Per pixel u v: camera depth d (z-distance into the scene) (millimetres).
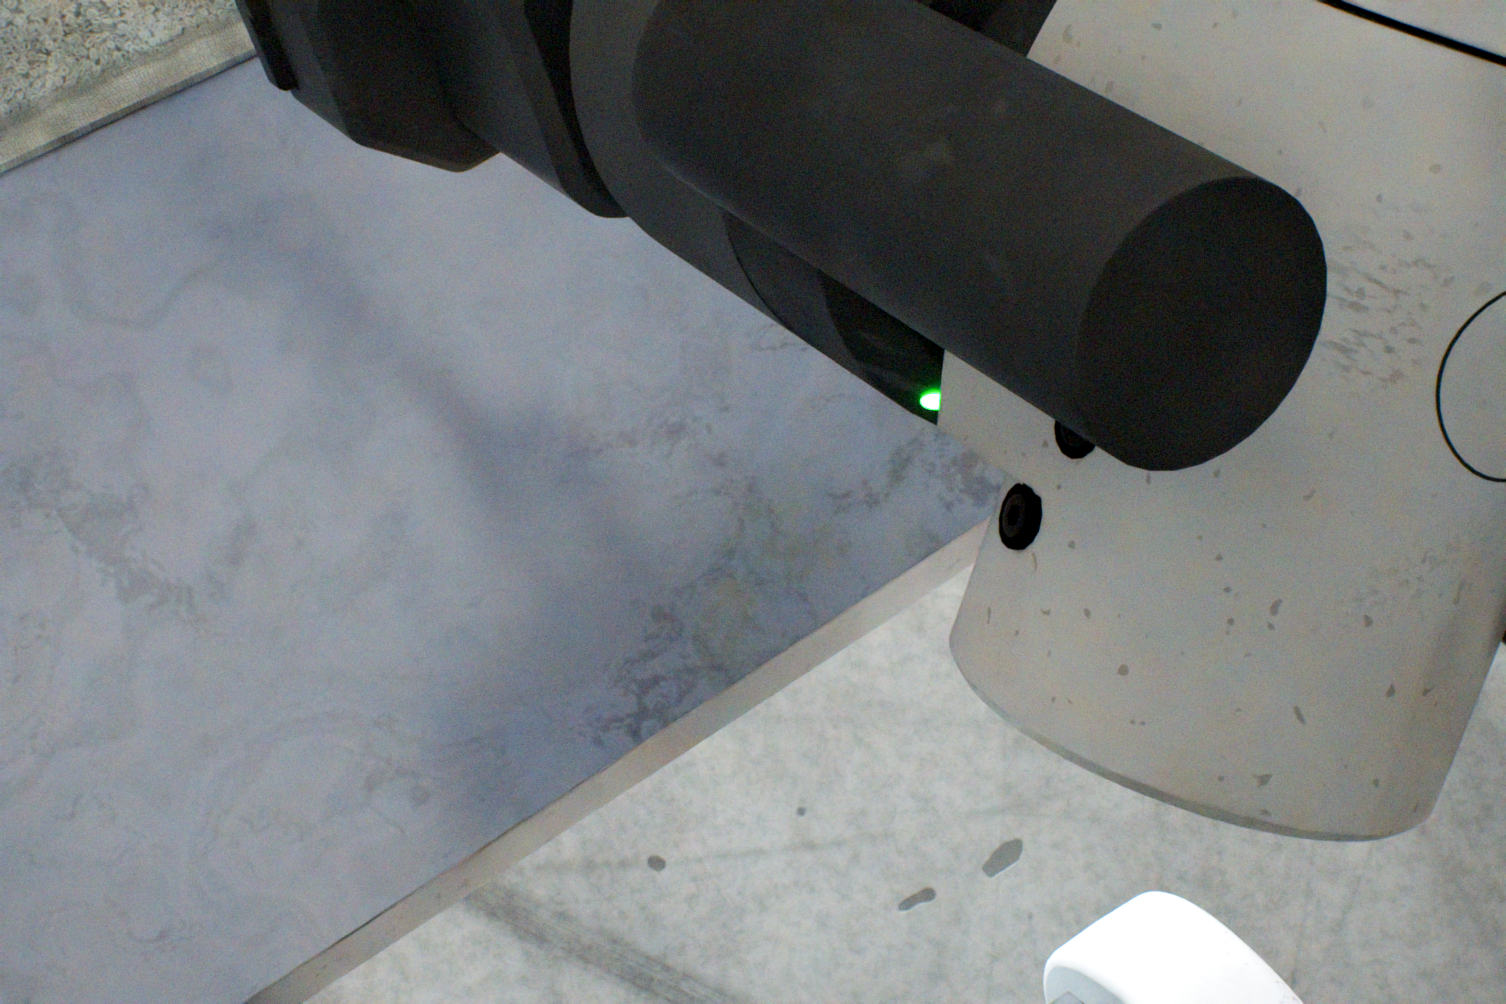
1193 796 412
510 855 720
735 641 719
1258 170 398
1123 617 411
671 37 428
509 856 720
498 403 738
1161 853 1440
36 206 754
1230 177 366
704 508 730
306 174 758
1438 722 420
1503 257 394
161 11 769
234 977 690
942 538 729
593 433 736
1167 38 410
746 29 419
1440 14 386
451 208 756
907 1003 1414
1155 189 364
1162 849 1441
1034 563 421
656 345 744
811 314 464
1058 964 1292
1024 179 375
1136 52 414
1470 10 385
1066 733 417
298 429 735
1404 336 396
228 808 703
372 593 722
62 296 746
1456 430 400
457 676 715
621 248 753
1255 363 379
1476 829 1447
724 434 737
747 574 725
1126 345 367
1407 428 399
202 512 728
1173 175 366
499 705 713
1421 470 401
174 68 763
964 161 382
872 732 1458
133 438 734
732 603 722
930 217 384
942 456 736
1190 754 411
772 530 729
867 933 1425
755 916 1427
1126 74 415
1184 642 408
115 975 690
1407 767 419
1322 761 412
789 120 407
